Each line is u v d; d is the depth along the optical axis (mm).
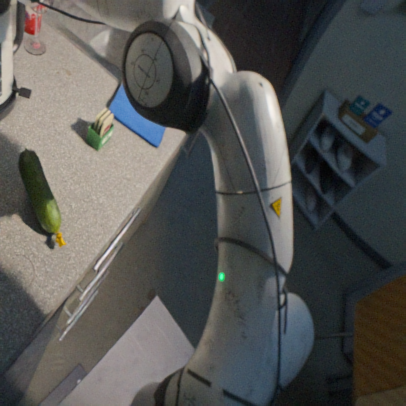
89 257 695
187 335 1557
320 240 1881
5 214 728
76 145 828
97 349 1516
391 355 848
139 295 1647
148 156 832
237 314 345
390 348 862
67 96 903
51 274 674
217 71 364
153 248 1773
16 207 737
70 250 700
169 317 767
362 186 1736
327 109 1600
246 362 323
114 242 841
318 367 1447
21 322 626
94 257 697
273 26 3389
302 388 1393
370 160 1543
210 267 1738
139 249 1765
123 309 1610
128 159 821
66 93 908
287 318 358
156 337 744
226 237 363
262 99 322
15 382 858
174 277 1701
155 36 364
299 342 342
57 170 789
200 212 1903
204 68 347
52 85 918
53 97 897
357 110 1490
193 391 354
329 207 1797
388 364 844
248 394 317
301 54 1776
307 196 1955
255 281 333
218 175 379
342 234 1926
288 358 334
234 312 349
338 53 1580
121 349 729
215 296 393
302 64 1802
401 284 926
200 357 367
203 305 1633
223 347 345
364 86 1537
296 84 1906
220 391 324
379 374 857
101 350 1514
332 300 1656
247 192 345
